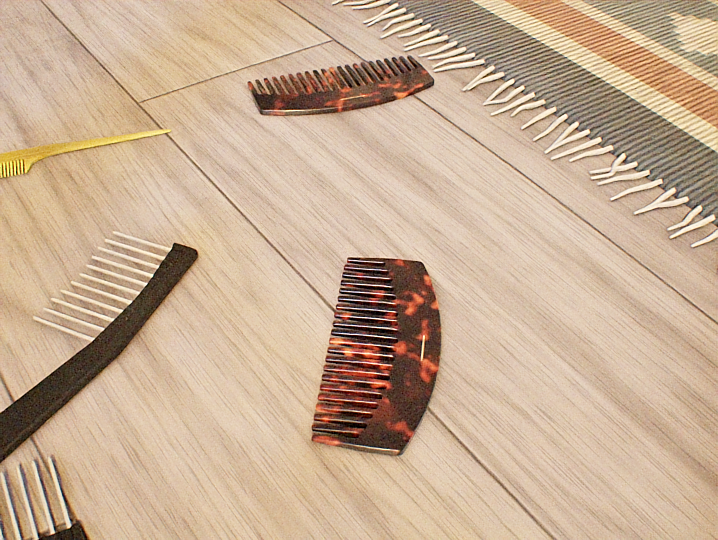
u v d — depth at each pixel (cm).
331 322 54.7
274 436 48.2
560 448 47.1
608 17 85.0
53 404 48.9
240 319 55.0
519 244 60.0
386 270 57.4
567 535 42.8
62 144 68.8
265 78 75.8
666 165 66.0
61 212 63.0
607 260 58.6
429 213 62.6
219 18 85.4
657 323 54.0
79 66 78.9
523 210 62.7
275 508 44.6
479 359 52.2
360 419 48.3
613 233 60.7
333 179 65.6
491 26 83.0
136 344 53.4
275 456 47.1
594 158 67.5
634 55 79.1
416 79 75.3
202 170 66.6
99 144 69.1
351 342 52.8
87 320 54.9
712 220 61.2
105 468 46.5
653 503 44.0
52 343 53.4
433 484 45.6
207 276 57.9
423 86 74.6
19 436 47.2
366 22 84.1
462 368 51.7
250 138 69.7
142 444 47.7
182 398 50.2
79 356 51.8
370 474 46.2
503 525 43.5
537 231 61.0
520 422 48.5
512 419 48.7
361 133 70.1
